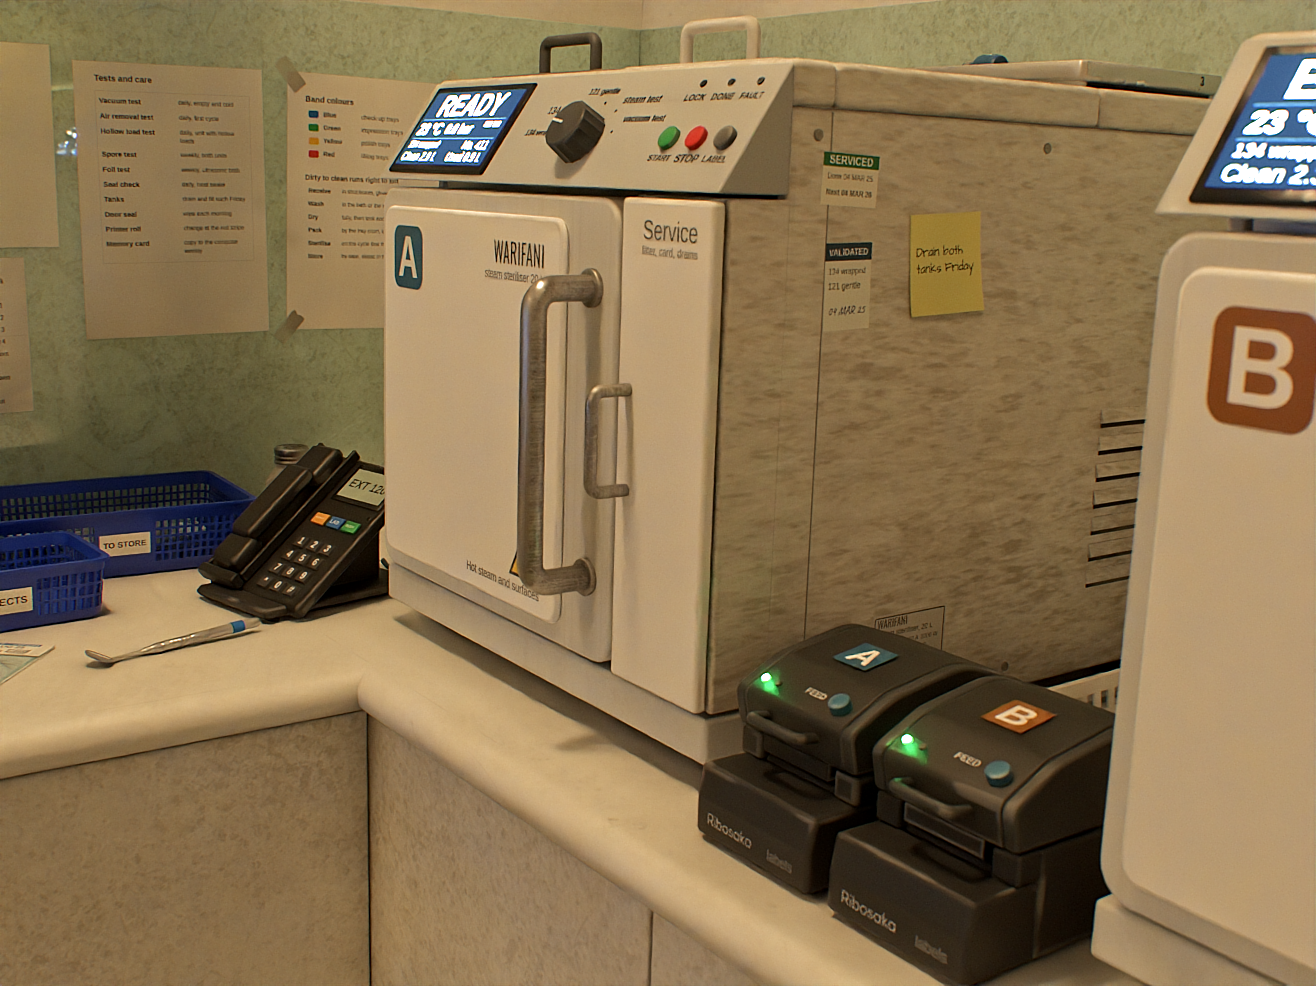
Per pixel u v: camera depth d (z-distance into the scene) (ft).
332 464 4.919
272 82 5.613
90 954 3.851
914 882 2.644
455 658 4.261
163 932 3.960
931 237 3.430
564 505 3.656
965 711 2.831
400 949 4.187
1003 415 3.692
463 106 4.113
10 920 3.712
